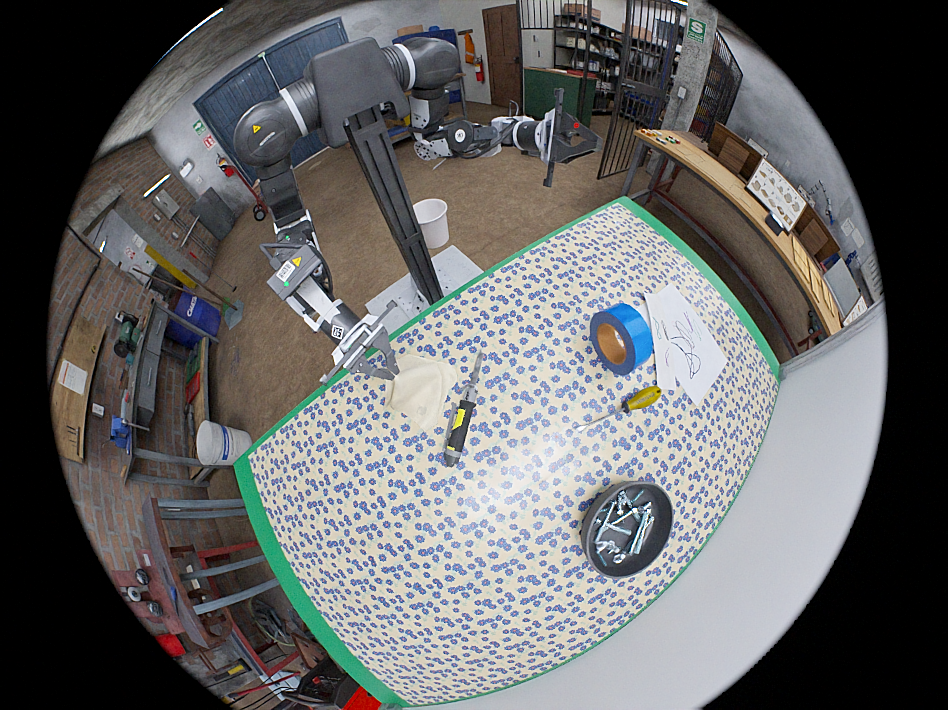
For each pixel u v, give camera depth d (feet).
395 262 5.222
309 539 1.232
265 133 0.538
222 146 5.778
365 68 0.546
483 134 1.058
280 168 0.783
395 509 1.302
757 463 0.894
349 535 1.244
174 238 4.877
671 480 1.115
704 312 1.505
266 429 4.070
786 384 0.969
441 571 1.119
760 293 3.173
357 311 4.833
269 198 0.883
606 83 6.868
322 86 0.517
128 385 1.830
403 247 1.760
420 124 1.191
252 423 4.164
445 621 0.955
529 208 5.451
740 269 3.543
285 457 1.493
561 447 1.334
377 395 1.602
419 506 1.299
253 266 6.543
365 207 6.439
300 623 2.047
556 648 0.758
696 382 1.317
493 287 1.814
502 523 1.209
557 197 5.564
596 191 5.600
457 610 0.991
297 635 1.767
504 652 0.799
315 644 1.721
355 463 1.437
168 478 2.308
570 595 0.942
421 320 1.781
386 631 0.920
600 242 1.888
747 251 4.326
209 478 3.692
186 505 1.540
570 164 6.307
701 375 1.327
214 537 2.813
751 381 1.192
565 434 1.361
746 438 1.044
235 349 5.113
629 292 1.665
